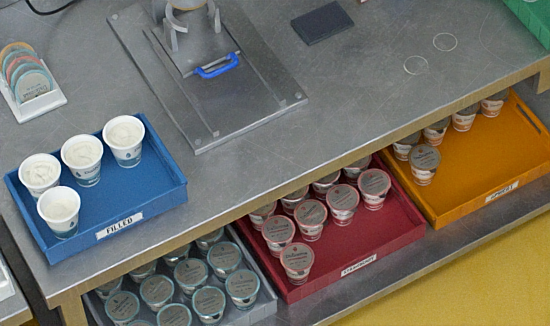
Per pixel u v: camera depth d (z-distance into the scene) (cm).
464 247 316.3
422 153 321.6
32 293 313.7
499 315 332.9
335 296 310.1
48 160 251.0
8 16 281.7
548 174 326.9
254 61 268.1
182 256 307.8
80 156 251.3
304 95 264.6
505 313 333.2
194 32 273.4
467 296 336.4
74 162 250.6
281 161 257.7
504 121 335.9
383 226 319.8
